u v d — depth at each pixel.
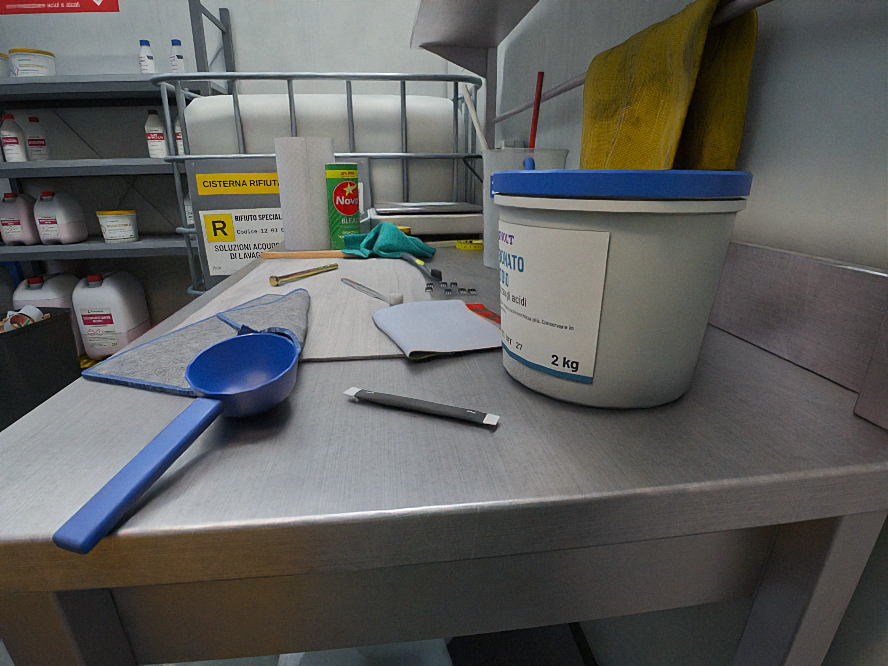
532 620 0.333
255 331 0.328
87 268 2.520
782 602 0.327
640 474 0.240
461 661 0.799
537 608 0.329
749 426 0.284
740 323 0.436
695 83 0.425
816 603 0.307
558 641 0.832
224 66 2.281
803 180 0.393
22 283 2.181
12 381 1.784
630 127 0.518
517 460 0.253
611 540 0.235
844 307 0.331
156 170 1.988
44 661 0.245
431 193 1.463
